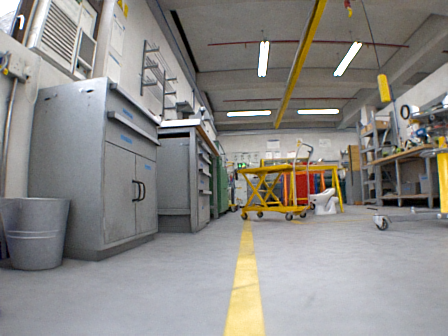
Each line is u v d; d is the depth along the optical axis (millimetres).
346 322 432
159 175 2098
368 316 441
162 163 2105
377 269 746
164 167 2100
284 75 5348
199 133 2263
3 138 917
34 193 1048
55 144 1060
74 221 1011
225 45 4521
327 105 7626
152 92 2732
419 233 1283
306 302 559
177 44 3741
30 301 512
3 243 864
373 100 5762
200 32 4096
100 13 1821
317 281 706
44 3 1125
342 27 3807
